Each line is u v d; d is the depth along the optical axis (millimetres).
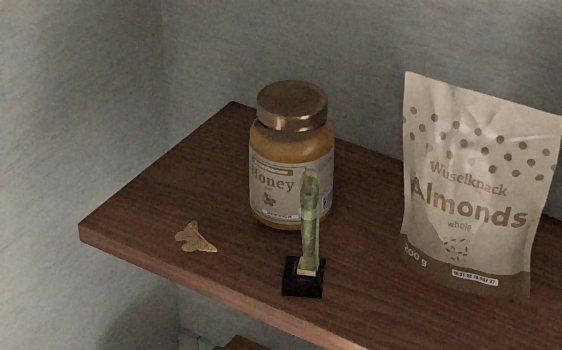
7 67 1066
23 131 1118
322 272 1026
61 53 1119
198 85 1252
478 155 948
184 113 1286
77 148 1195
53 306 1263
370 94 1138
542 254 1062
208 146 1178
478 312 1011
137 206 1114
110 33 1168
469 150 951
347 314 1011
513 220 964
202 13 1193
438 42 1063
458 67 1067
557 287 1032
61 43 1114
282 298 1025
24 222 1171
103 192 1260
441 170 969
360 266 1052
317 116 1019
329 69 1147
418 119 965
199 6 1190
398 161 1158
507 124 927
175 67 1255
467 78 1068
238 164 1157
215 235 1083
